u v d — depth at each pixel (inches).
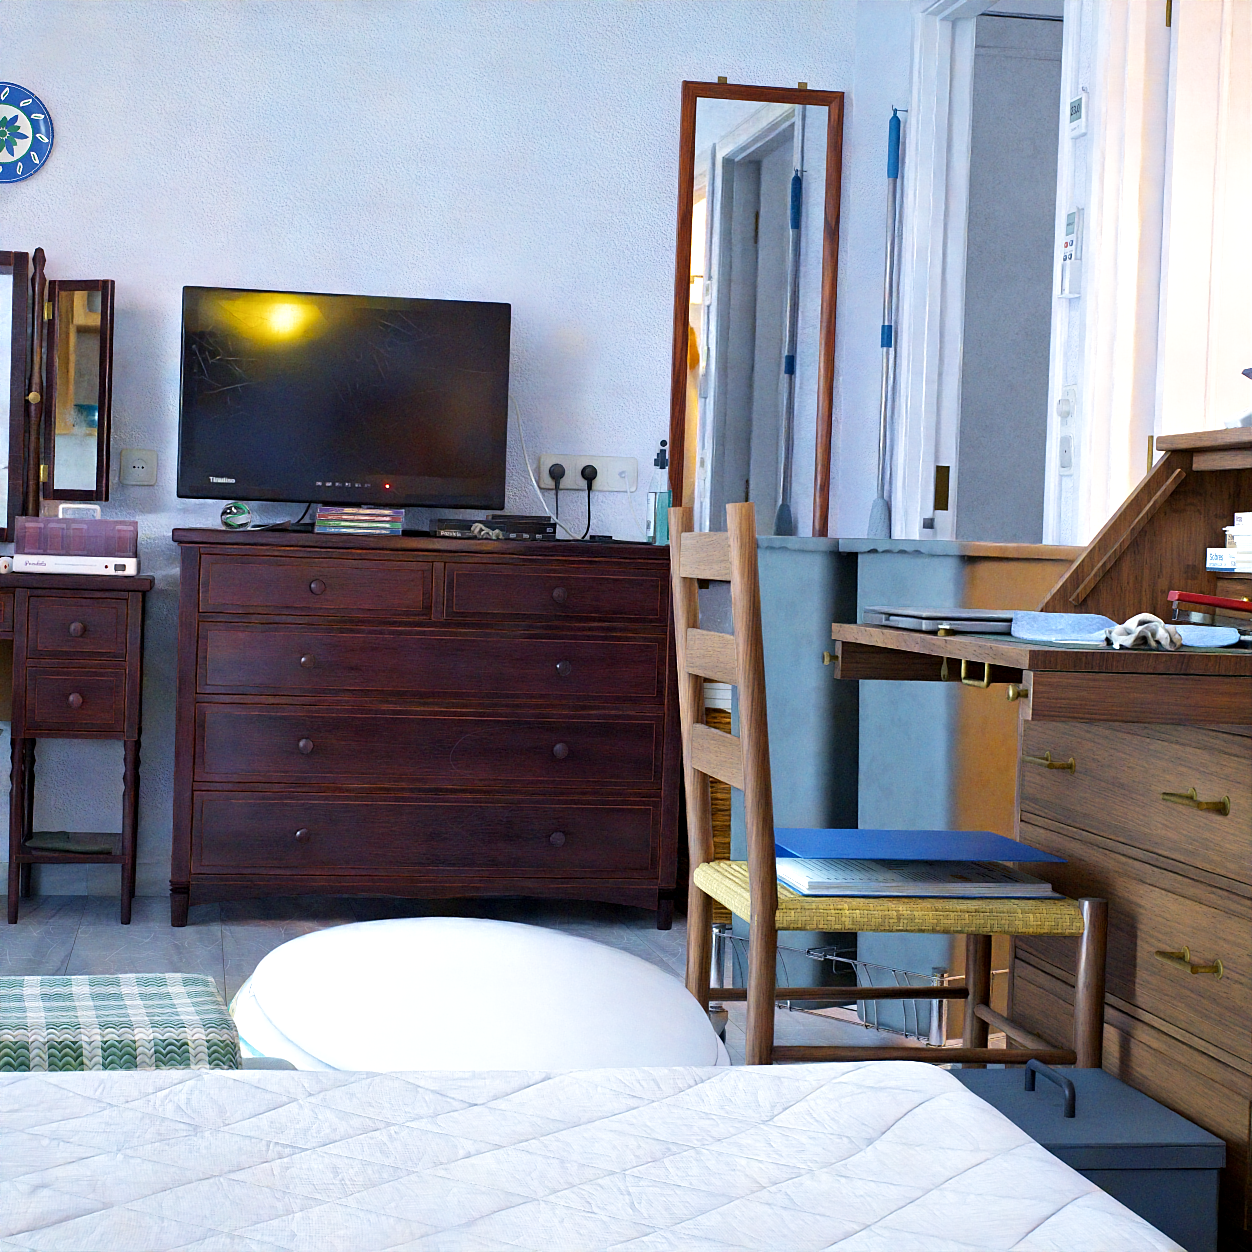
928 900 108.31
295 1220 42.17
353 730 204.69
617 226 226.37
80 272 217.73
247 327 210.92
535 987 80.96
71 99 217.08
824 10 229.23
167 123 218.66
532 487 225.77
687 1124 50.21
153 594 219.86
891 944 145.74
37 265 213.98
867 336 222.81
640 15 226.08
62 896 218.18
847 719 151.44
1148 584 124.47
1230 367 165.00
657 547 208.37
